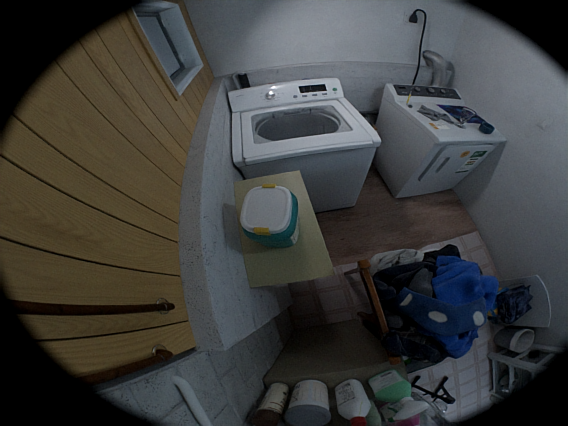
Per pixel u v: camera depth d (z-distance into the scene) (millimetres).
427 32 738
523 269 1016
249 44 825
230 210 713
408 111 1070
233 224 701
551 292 712
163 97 437
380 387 337
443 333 402
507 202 1146
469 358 935
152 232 350
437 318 441
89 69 152
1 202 69
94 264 187
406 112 1091
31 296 77
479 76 857
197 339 316
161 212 399
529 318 805
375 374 426
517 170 974
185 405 145
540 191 825
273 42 840
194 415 132
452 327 403
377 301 516
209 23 593
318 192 1347
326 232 1650
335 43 894
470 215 1618
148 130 380
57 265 128
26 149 95
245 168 949
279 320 1016
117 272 224
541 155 737
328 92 1049
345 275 1460
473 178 1458
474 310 413
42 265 107
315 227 726
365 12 621
